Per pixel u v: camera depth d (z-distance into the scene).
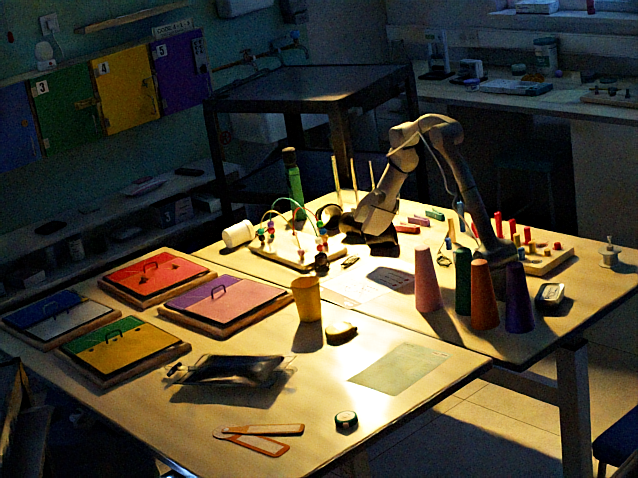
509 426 3.487
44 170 4.439
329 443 2.081
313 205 3.674
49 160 4.446
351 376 2.331
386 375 2.307
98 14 4.473
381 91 3.974
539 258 2.855
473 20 5.163
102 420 2.347
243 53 5.020
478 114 4.882
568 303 2.626
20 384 2.028
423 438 3.509
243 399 2.310
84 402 2.414
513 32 4.936
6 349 2.771
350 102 3.802
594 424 3.404
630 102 4.047
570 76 4.689
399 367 2.333
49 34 4.338
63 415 2.742
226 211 4.258
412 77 4.150
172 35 4.545
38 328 2.809
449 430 3.528
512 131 5.070
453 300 2.757
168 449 2.155
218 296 2.807
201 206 4.788
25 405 2.119
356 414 2.143
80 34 4.434
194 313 2.725
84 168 4.566
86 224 4.296
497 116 4.976
